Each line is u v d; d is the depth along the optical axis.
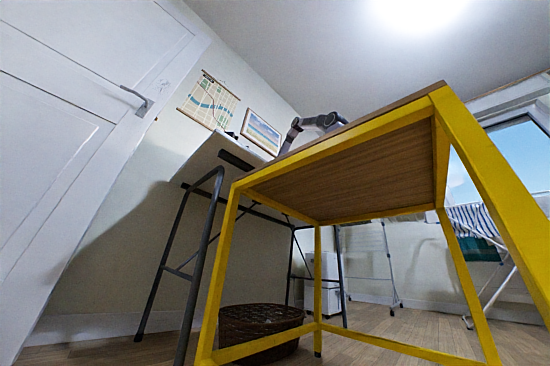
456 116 0.195
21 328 0.372
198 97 1.233
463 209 1.232
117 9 0.796
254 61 1.847
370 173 0.450
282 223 1.414
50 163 0.500
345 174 0.466
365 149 0.366
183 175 0.830
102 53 0.697
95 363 0.429
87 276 0.586
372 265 2.087
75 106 0.588
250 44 1.686
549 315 0.104
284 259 1.444
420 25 1.378
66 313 0.519
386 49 1.594
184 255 0.881
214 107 1.328
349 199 0.617
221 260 0.443
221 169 0.614
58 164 0.514
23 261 0.407
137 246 0.737
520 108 1.635
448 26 1.351
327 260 1.355
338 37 1.557
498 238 1.129
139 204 0.790
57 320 0.494
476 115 1.812
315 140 0.370
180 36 1.063
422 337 0.856
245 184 0.518
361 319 1.201
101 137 0.628
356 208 0.694
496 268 1.283
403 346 0.473
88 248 0.611
